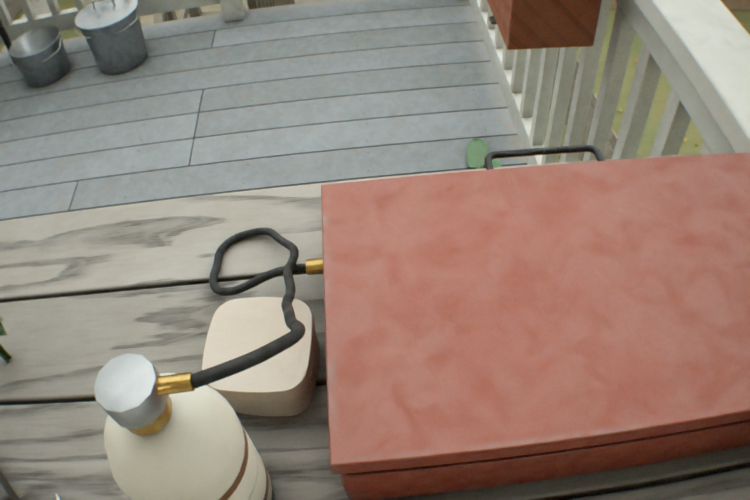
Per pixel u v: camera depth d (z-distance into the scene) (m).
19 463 0.571
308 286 0.682
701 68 0.745
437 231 0.576
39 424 0.597
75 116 2.329
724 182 0.593
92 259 0.727
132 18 2.351
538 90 1.667
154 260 0.719
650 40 0.959
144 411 0.356
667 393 0.462
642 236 0.557
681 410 0.452
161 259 0.719
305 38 2.523
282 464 0.562
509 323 0.512
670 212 0.573
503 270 0.544
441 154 2.044
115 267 0.717
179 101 2.323
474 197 0.599
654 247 0.549
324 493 0.543
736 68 0.739
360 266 0.557
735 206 0.573
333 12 2.638
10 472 0.566
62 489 0.554
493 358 0.493
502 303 0.524
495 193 0.600
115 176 2.092
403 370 0.492
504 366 0.488
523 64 1.876
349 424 0.467
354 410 0.474
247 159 2.096
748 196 0.580
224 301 0.677
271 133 2.164
